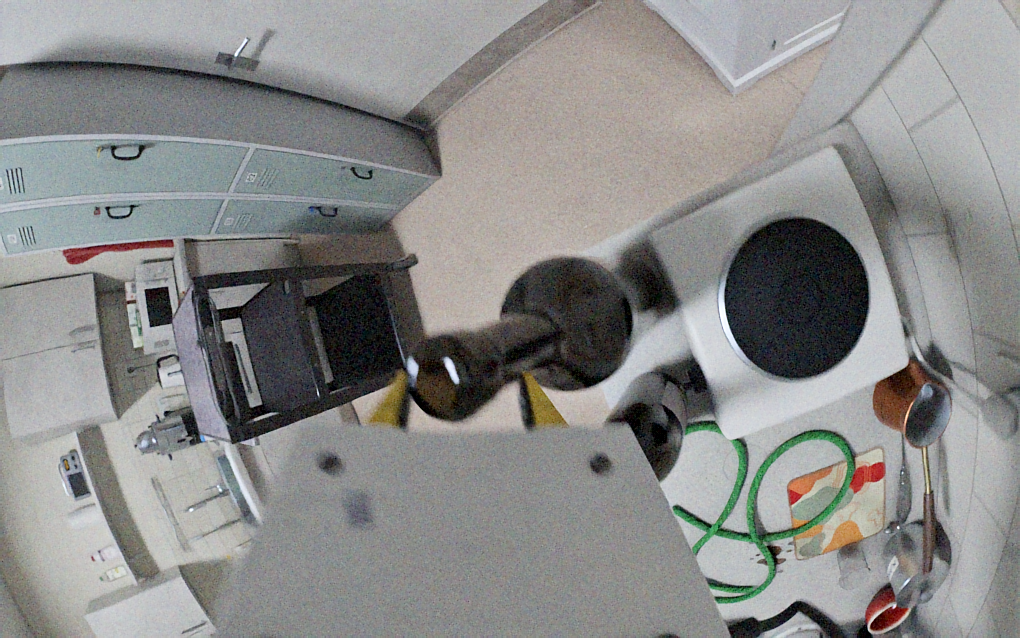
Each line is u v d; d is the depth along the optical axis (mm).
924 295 219
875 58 137
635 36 1070
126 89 513
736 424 316
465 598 57
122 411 1393
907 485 227
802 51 720
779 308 273
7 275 690
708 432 395
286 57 855
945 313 181
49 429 823
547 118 1326
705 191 359
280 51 819
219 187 939
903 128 156
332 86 1087
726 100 964
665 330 410
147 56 522
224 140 776
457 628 51
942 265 170
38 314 894
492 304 1596
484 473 89
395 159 1396
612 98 1178
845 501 290
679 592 56
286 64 883
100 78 436
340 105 1236
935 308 200
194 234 1070
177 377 1615
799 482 329
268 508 70
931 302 207
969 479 130
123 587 919
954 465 166
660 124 1110
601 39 1140
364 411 2223
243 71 809
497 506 79
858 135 240
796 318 266
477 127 1496
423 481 85
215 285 990
